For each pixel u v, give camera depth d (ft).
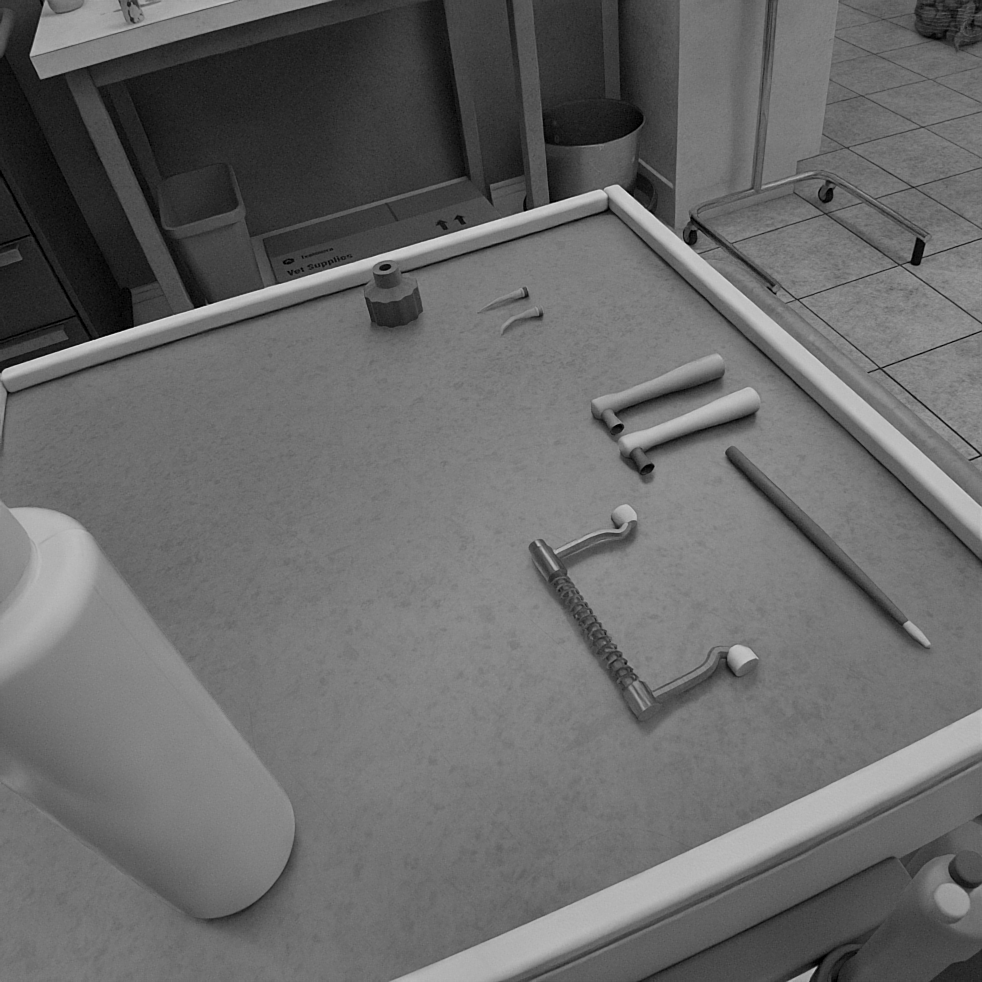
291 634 1.059
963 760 0.809
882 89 9.243
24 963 0.802
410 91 6.806
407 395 1.380
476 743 0.922
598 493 1.169
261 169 6.789
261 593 1.113
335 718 0.966
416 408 1.353
